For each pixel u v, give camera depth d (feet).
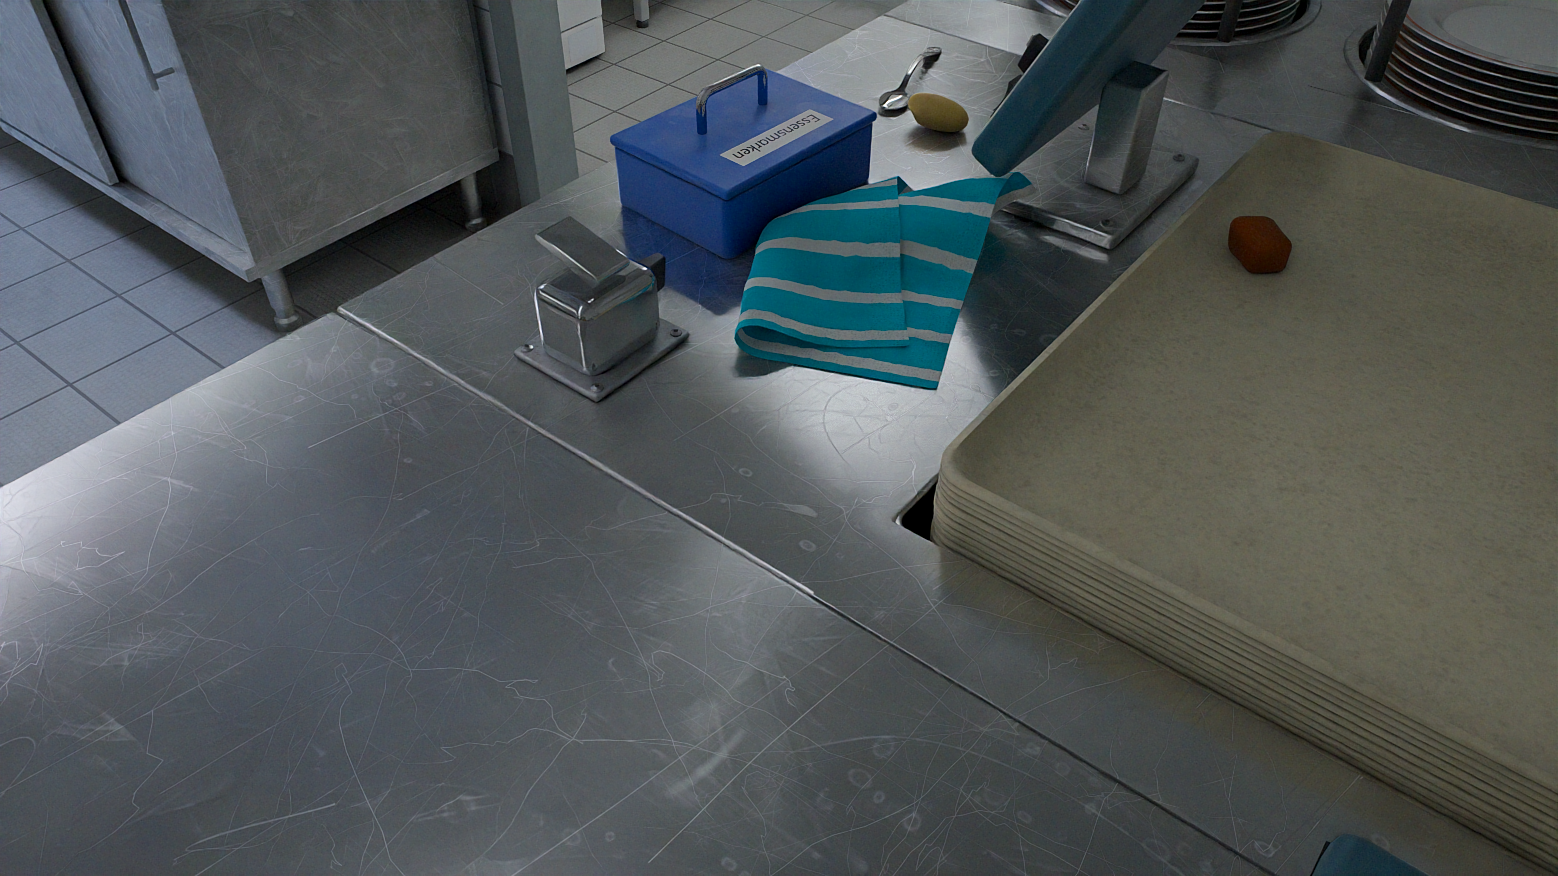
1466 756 1.451
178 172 6.769
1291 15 3.519
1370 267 2.347
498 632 1.711
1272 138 2.637
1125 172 2.555
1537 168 2.777
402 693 1.629
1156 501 1.840
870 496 1.928
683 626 1.720
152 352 7.031
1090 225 2.501
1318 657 1.530
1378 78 3.107
